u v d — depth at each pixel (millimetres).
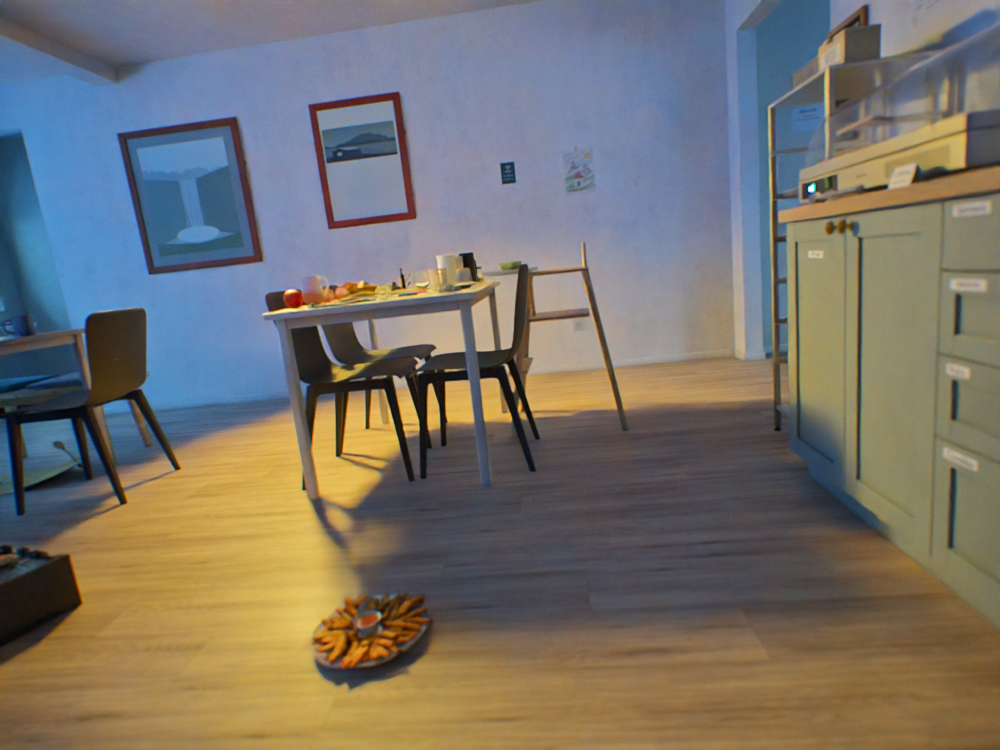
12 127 4246
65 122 4209
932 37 1870
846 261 1502
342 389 2364
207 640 1438
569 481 2192
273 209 4218
